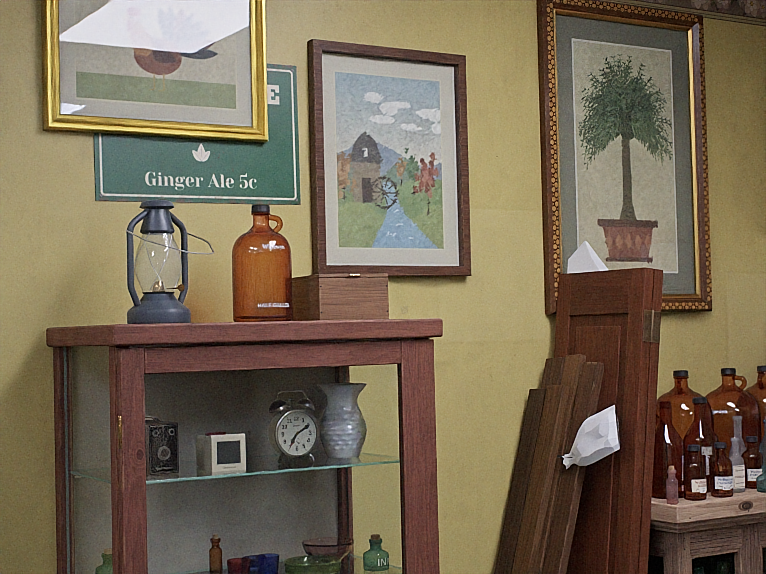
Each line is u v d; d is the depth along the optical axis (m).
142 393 2.450
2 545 2.712
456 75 3.326
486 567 3.338
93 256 2.836
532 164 3.464
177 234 2.938
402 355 2.748
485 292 3.370
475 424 3.338
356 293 2.814
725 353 3.802
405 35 3.274
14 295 2.745
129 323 2.651
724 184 3.827
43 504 2.759
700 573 3.683
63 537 2.733
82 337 2.559
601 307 3.287
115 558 2.448
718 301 3.796
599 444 3.127
